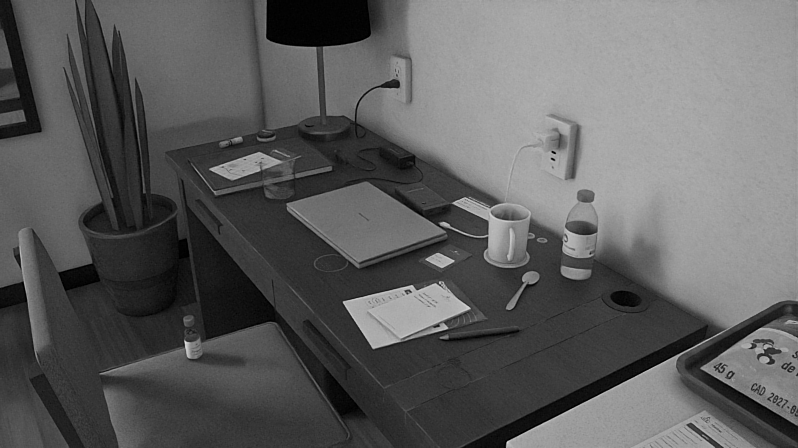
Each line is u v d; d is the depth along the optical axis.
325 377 2.005
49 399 1.054
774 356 0.900
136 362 1.593
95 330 2.484
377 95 2.051
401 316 1.230
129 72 2.533
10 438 2.023
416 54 1.827
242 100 2.803
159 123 2.663
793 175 1.054
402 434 1.127
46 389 1.045
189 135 2.743
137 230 2.439
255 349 1.621
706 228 1.210
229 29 2.664
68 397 1.061
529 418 1.033
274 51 2.613
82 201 2.623
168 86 2.626
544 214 1.560
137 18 2.476
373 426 2.062
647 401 0.901
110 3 2.410
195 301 2.641
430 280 1.347
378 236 1.460
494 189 1.691
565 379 1.093
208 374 1.551
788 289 1.107
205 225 1.860
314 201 1.607
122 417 1.424
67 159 2.535
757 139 1.089
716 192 1.175
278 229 1.533
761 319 1.019
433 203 1.603
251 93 2.812
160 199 2.600
